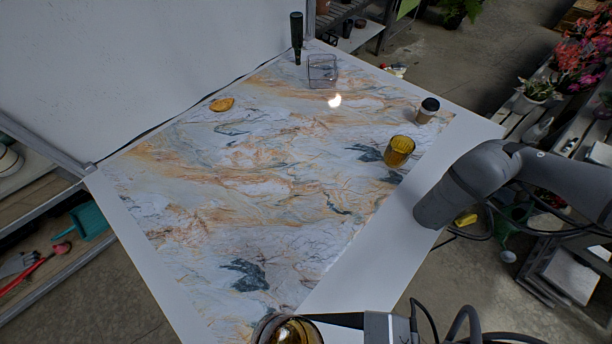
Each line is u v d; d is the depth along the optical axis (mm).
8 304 1166
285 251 677
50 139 735
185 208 759
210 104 1028
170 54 840
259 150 881
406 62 2517
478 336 150
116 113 834
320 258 664
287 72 1140
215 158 866
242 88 1082
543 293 1280
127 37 719
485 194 481
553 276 1176
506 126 1588
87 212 1425
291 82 1097
